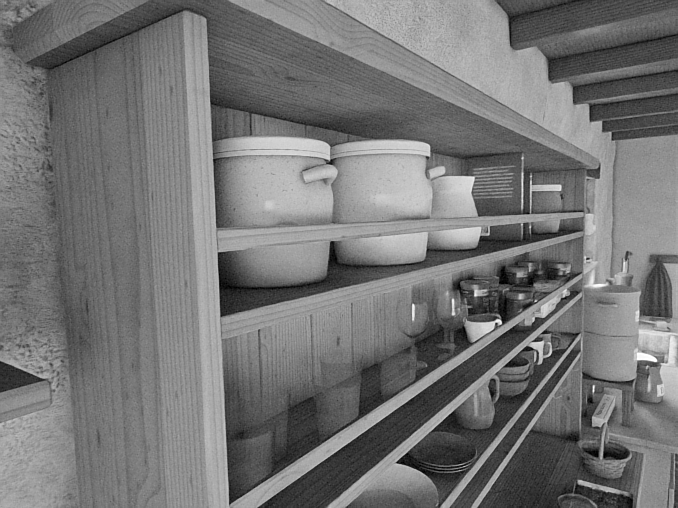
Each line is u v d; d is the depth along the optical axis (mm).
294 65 500
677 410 2256
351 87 591
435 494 858
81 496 530
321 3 423
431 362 1034
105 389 477
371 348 1020
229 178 539
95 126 445
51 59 463
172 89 372
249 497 431
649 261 4697
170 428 414
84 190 467
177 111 371
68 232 495
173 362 403
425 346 1160
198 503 399
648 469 1986
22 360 502
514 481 1660
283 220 535
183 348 393
